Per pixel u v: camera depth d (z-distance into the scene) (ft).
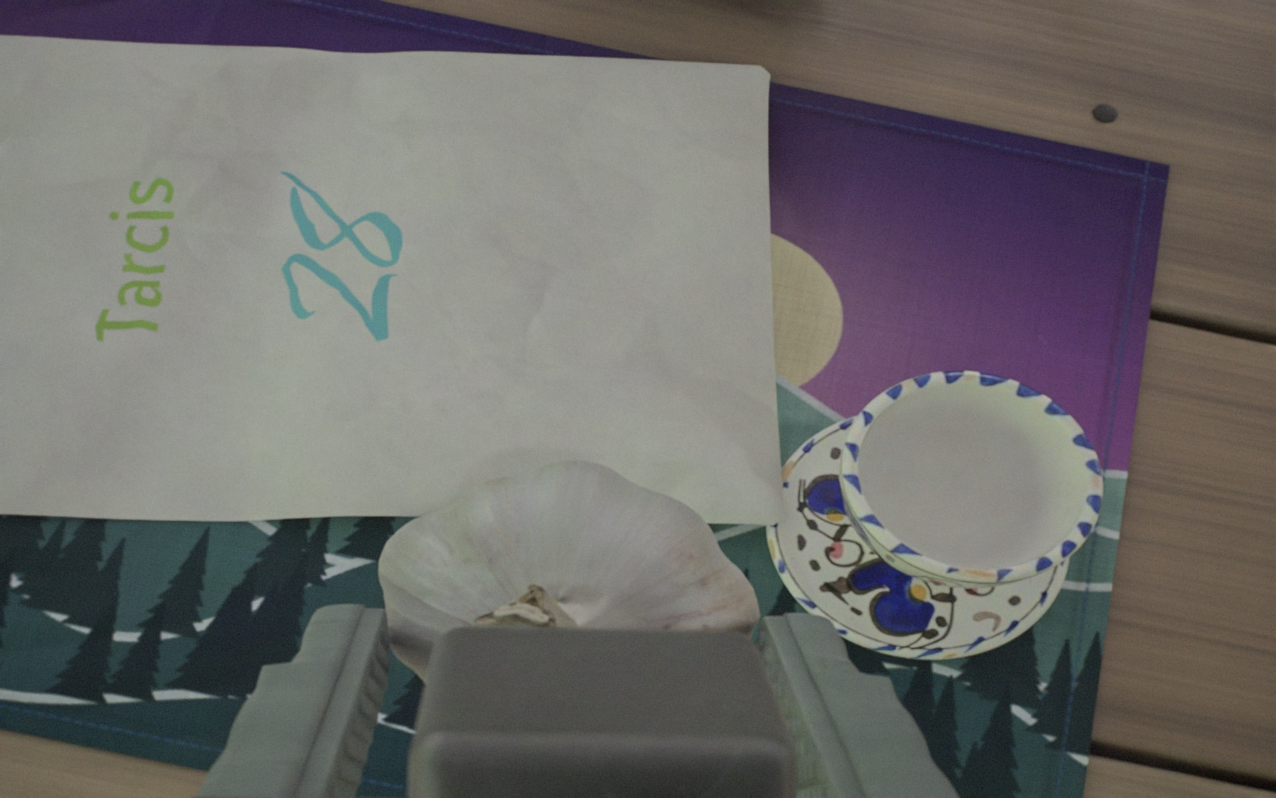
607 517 0.972
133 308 1.482
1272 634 1.478
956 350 1.558
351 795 0.805
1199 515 1.518
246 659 1.381
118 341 1.466
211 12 1.633
